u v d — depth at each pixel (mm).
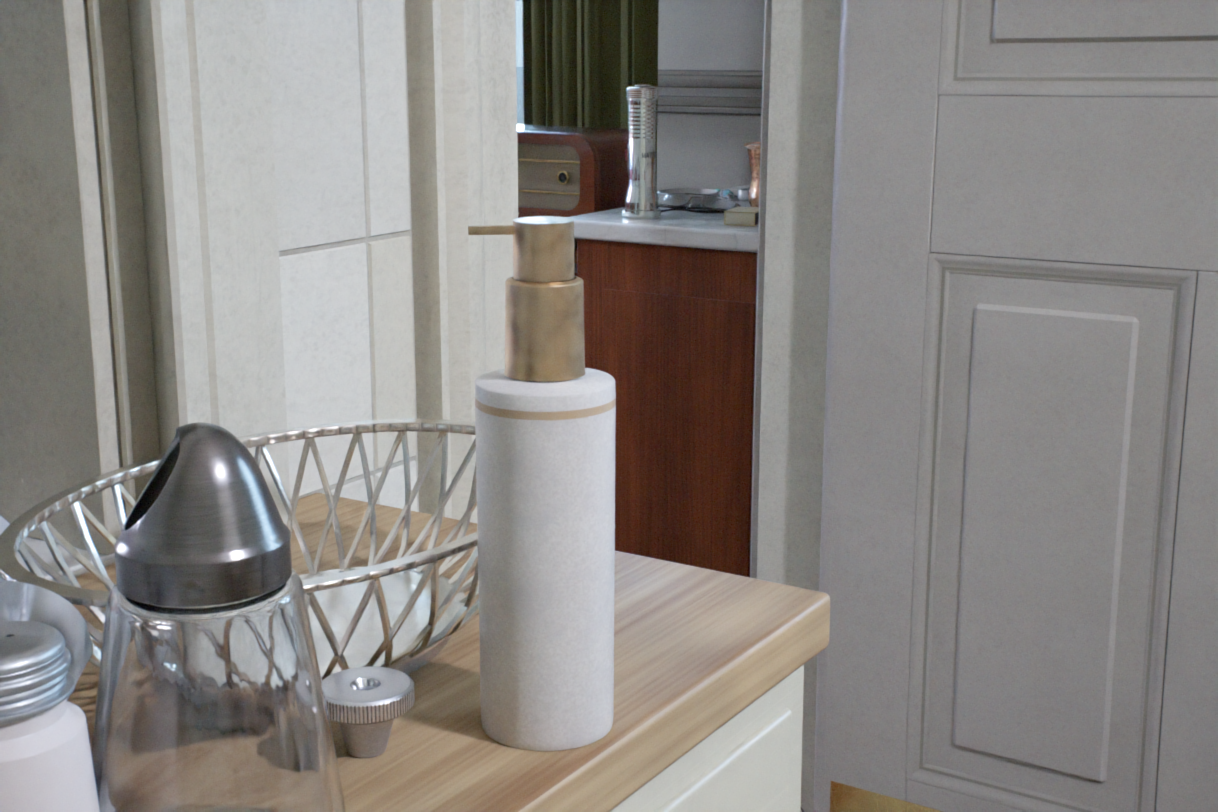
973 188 1860
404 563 638
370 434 1038
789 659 791
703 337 2345
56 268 854
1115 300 1807
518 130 3193
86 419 865
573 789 630
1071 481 1868
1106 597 1873
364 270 1013
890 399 1965
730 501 2374
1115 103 1761
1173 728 1861
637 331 2404
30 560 689
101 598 601
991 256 1865
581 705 645
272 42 923
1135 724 1891
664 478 2428
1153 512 1831
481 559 645
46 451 888
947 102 1858
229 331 863
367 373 1028
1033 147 1816
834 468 2023
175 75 811
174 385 842
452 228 1057
